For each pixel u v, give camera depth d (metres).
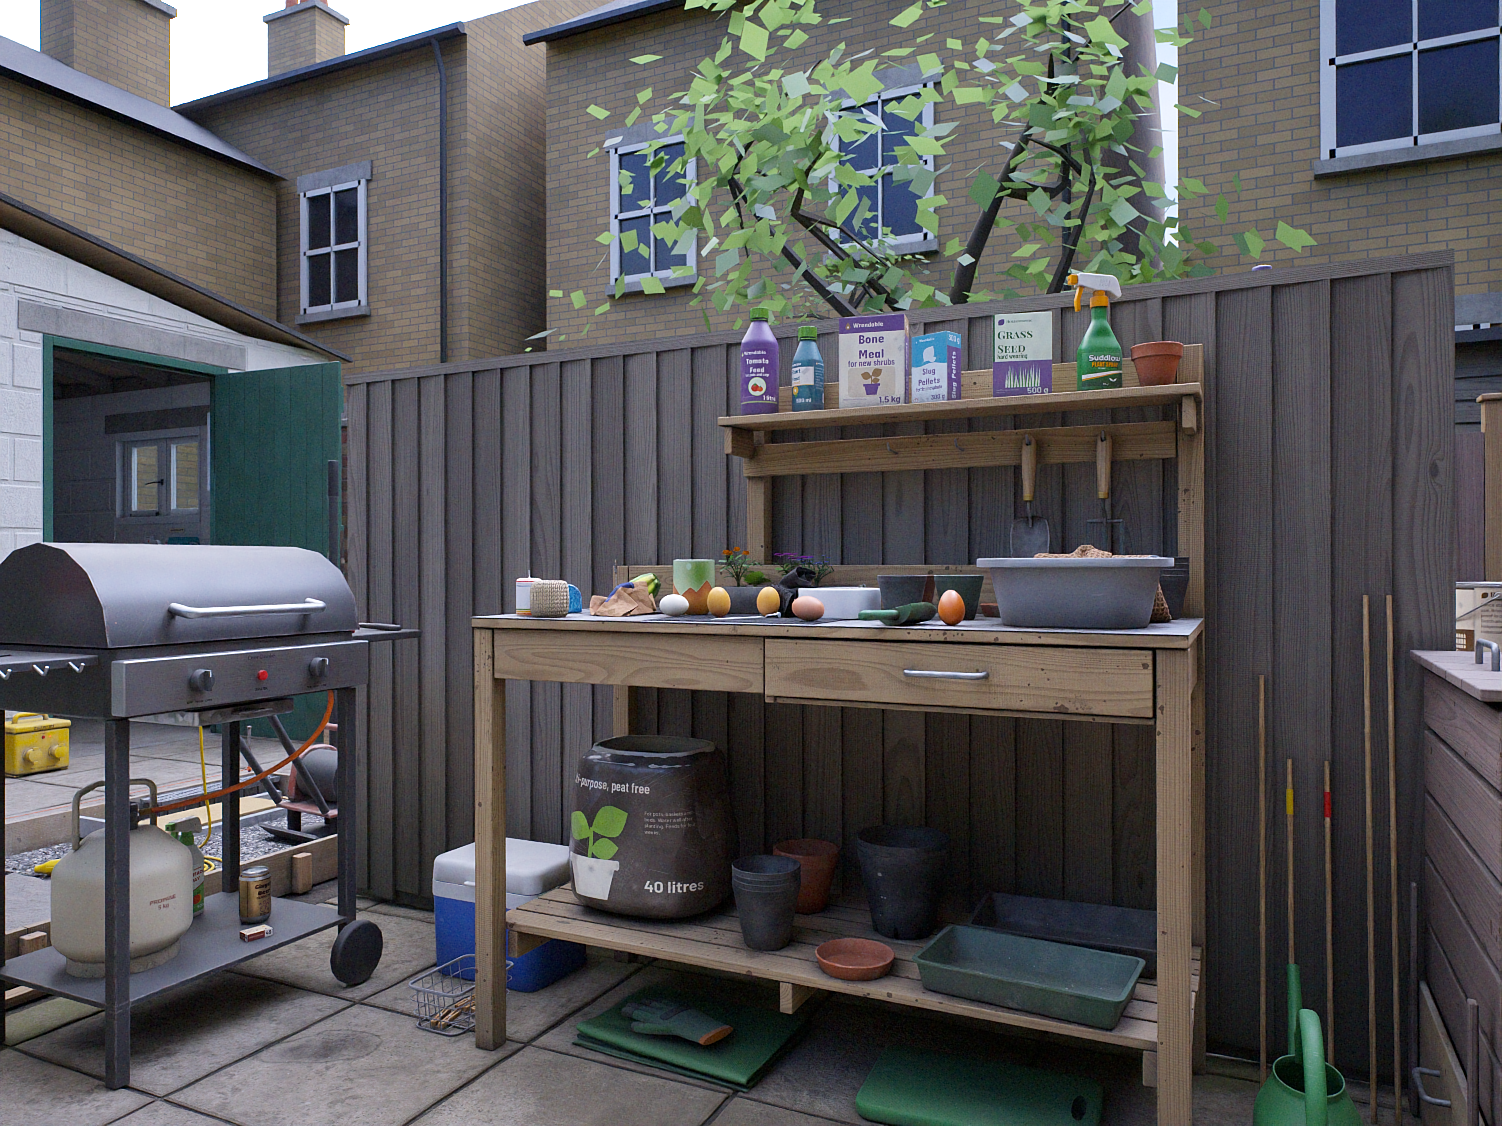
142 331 5.537
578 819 2.127
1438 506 1.834
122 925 1.909
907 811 2.259
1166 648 1.513
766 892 1.897
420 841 2.872
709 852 2.088
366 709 2.949
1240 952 1.974
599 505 2.613
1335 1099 1.466
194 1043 2.086
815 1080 1.928
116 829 1.900
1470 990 1.440
